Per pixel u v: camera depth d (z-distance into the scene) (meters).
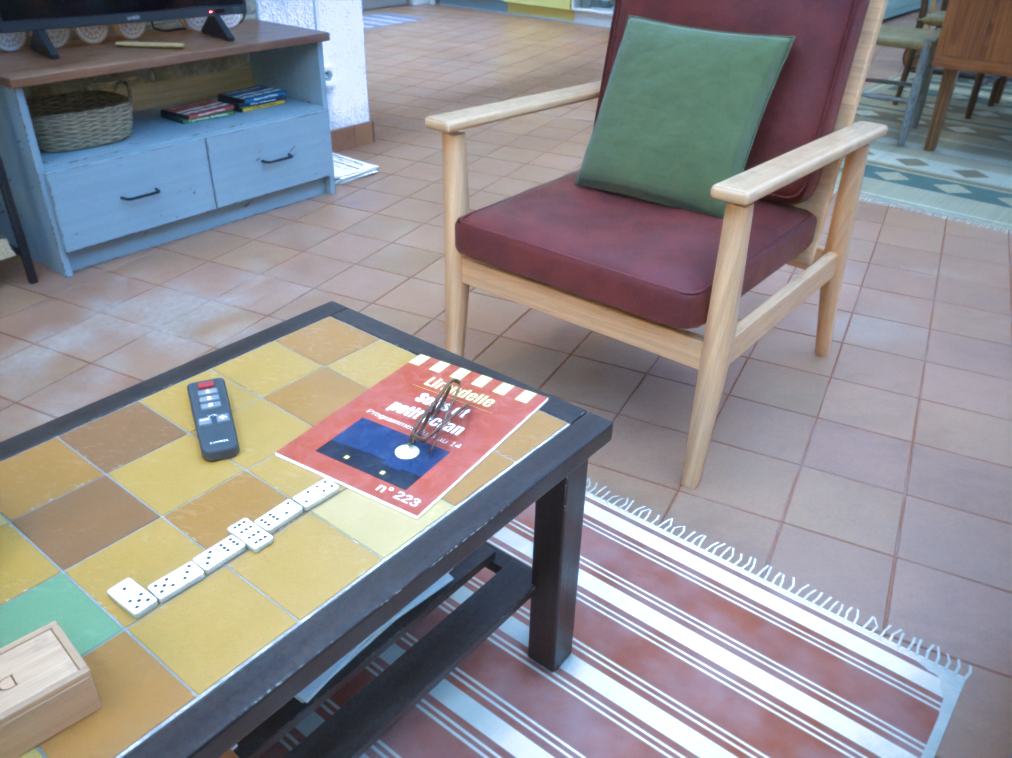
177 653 0.735
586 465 1.089
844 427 1.839
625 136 1.757
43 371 1.971
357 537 0.868
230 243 2.668
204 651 0.737
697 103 1.665
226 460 0.976
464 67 5.170
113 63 2.295
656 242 1.591
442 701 1.204
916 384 2.003
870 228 2.903
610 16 6.621
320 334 1.246
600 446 1.055
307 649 0.741
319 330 1.256
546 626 1.212
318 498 0.908
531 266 1.632
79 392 1.896
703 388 1.539
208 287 2.385
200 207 2.660
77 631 0.754
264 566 0.829
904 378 2.026
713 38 1.674
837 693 1.231
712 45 1.667
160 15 2.528
